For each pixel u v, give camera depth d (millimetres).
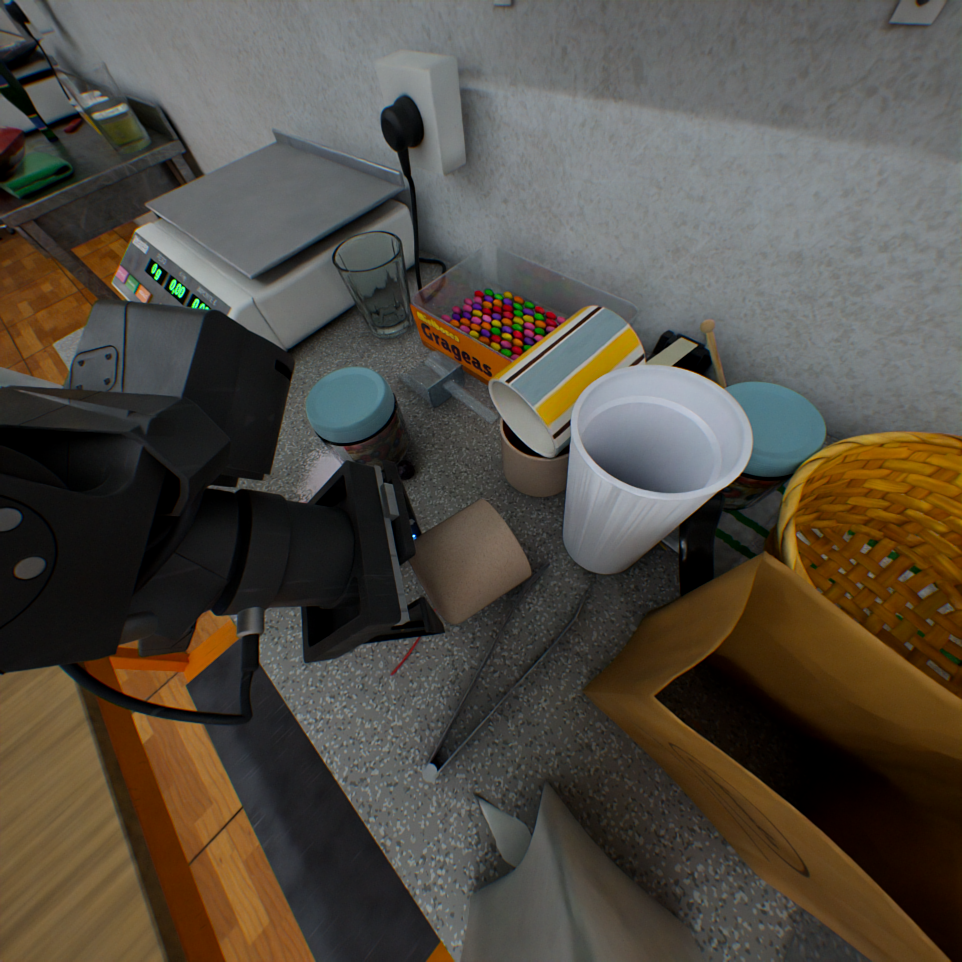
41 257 2687
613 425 256
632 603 324
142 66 909
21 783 321
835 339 329
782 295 334
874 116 237
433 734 293
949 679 271
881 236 269
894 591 303
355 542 199
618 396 235
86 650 106
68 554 98
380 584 190
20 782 321
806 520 330
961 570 292
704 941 226
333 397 361
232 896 887
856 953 217
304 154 609
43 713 347
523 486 365
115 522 107
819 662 185
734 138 287
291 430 467
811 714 220
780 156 277
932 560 304
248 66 631
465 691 305
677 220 350
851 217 273
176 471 116
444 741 290
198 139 974
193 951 275
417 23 391
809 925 225
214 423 136
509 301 496
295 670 327
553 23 315
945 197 239
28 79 1198
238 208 535
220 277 489
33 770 324
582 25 303
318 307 523
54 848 296
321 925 670
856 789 224
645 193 353
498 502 387
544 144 386
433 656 321
